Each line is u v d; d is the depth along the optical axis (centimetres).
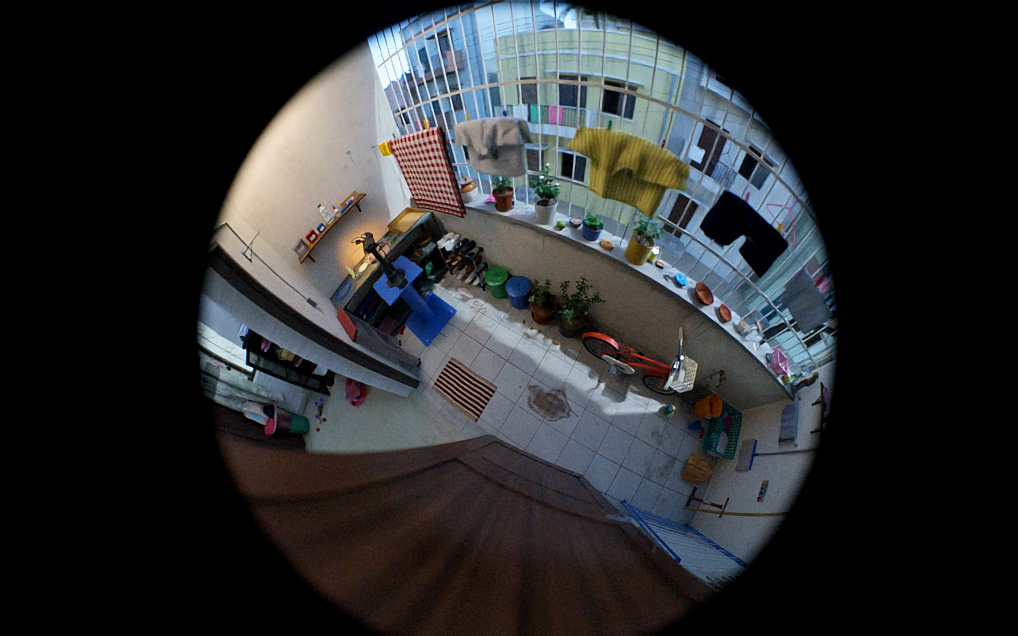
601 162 60.1
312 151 63.2
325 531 9.9
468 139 78.4
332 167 89.5
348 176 108.7
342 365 106.6
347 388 184.1
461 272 242.5
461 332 217.8
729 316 91.4
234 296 26.5
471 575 16.9
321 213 100.9
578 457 158.9
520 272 206.8
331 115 54.2
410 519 23.9
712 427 138.2
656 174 50.7
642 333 164.7
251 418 84.0
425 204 154.1
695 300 101.3
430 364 205.7
